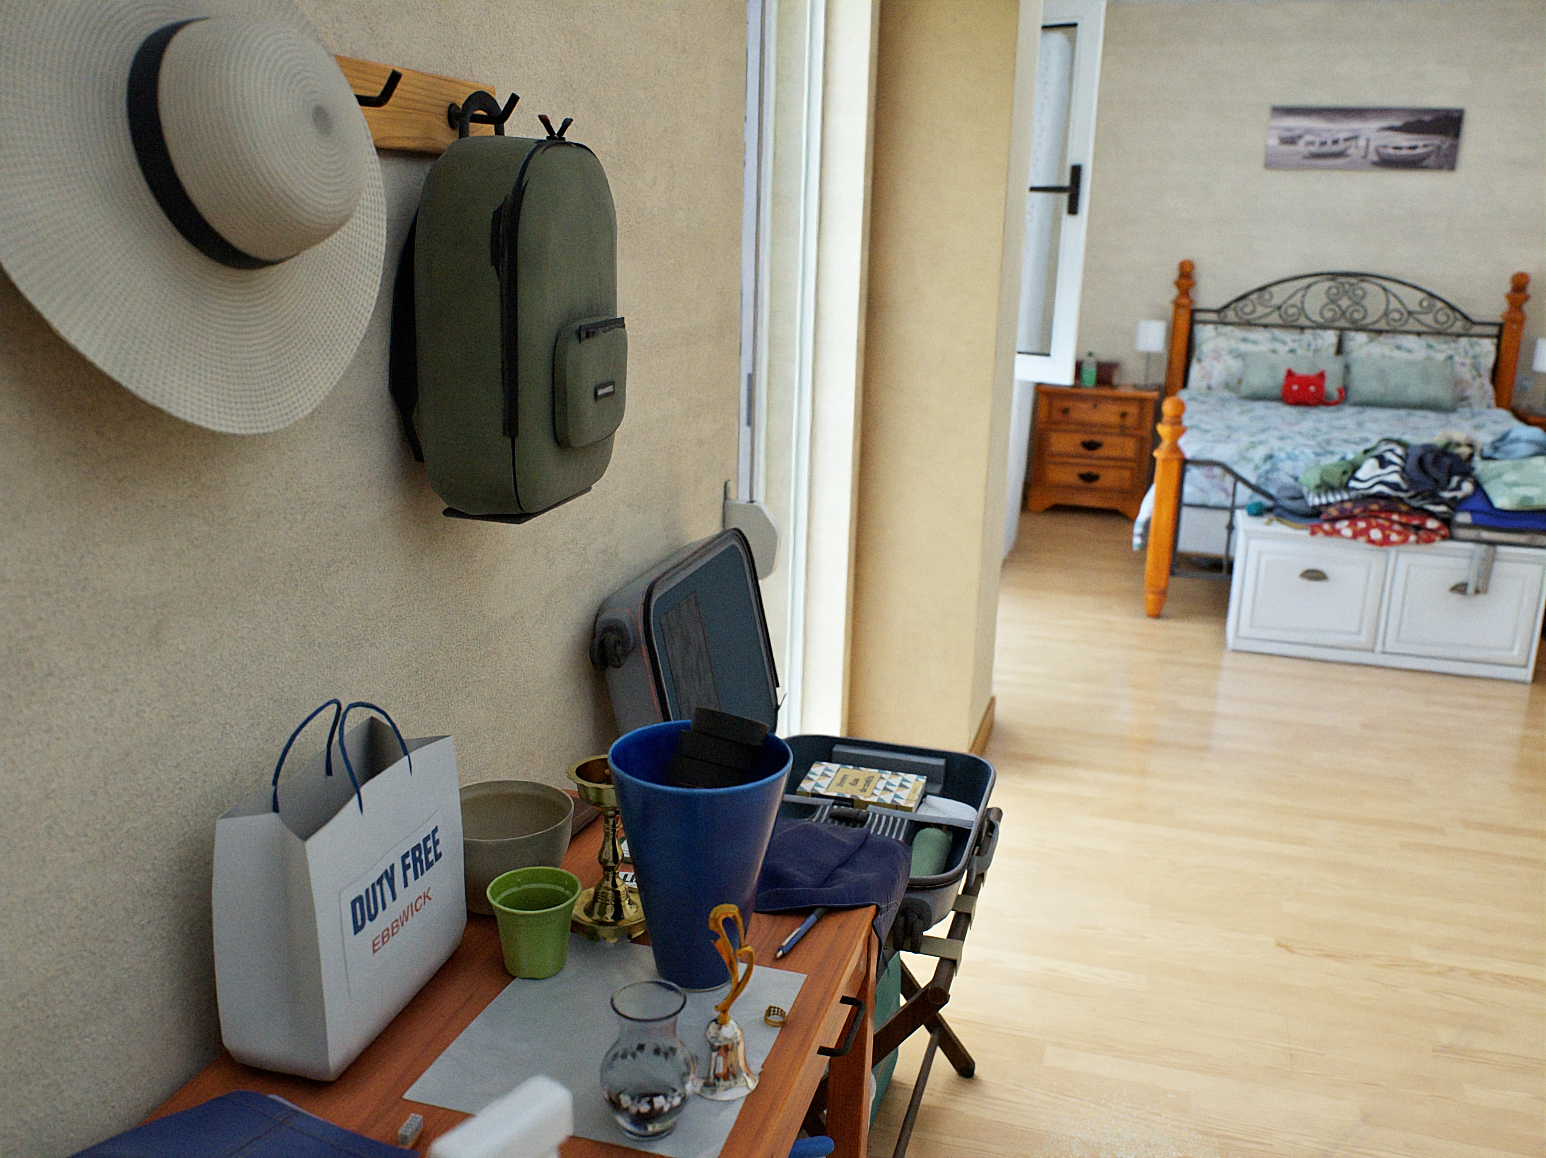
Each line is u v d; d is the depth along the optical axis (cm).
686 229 224.2
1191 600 576.2
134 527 109.4
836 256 349.7
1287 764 403.3
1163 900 319.9
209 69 94.2
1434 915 316.9
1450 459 491.9
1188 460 530.7
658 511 224.6
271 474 125.6
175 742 116.6
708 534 251.1
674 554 226.4
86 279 93.2
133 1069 115.6
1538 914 318.9
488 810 157.9
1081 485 729.7
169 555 113.6
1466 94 676.0
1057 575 609.9
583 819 169.6
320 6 125.8
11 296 95.6
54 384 100.1
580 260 143.7
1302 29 688.8
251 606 124.7
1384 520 485.4
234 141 94.4
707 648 217.8
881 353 361.6
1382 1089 252.0
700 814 125.3
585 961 140.3
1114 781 387.1
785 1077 122.7
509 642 176.4
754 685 236.8
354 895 118.8
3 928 100.5
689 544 233.4
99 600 106.5
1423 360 671.7
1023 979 284.8
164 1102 116.8
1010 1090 248.4
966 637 373.9
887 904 157.5
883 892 157.2
